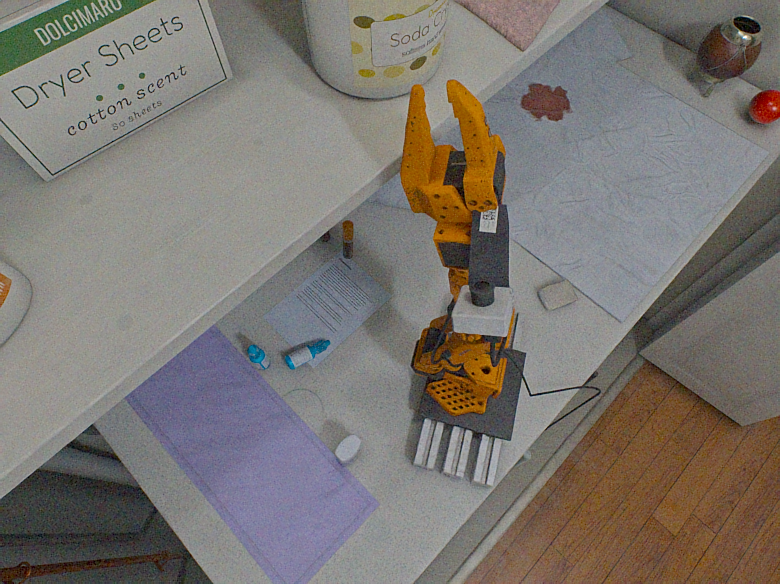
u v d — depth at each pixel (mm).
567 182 935
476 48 421
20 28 290
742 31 909
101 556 986
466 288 350
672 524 1507
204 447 746
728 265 1355
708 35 954
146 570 1102
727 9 988
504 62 414
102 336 317
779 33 953
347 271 866
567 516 1519
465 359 579
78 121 351
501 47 422
